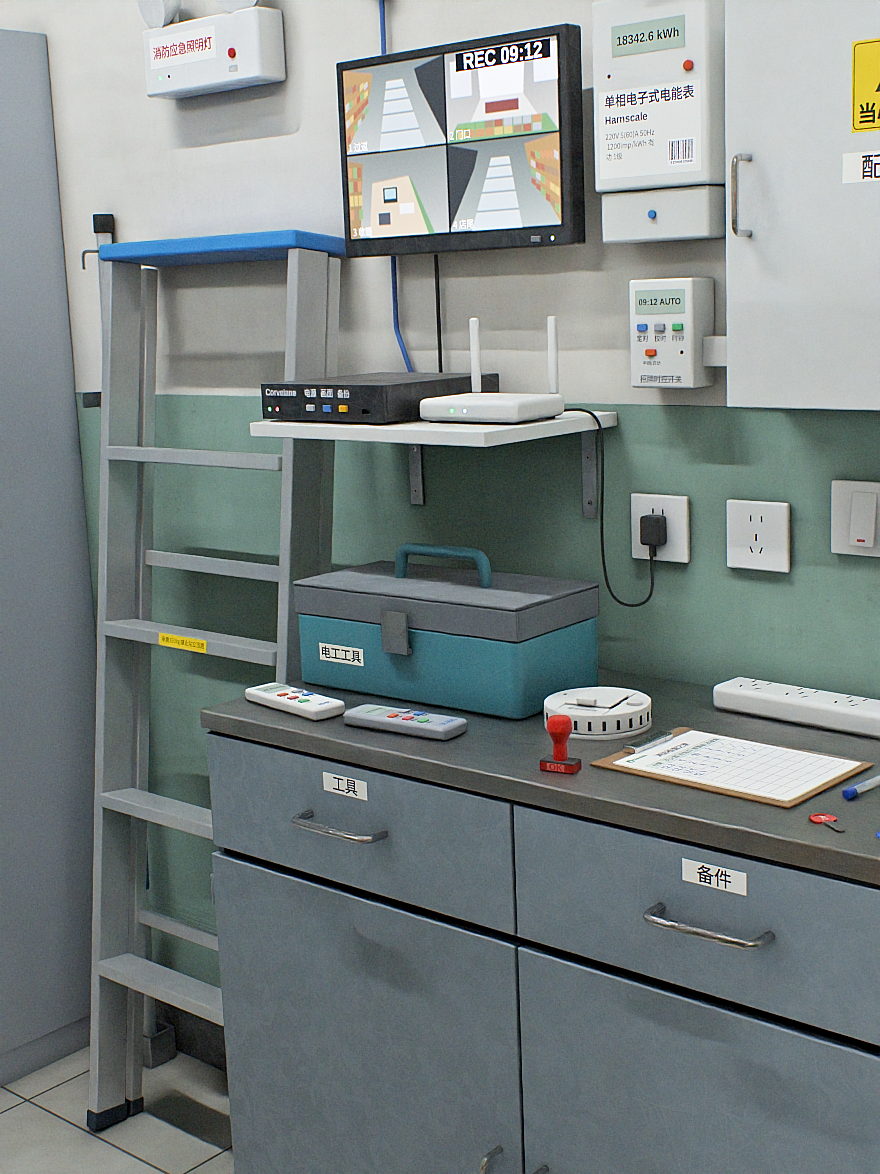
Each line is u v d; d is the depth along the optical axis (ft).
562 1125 5.483
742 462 6.225
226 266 8.004
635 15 5.940
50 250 8.783
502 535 7.098
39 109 8.645
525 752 5.641
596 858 5.181
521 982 5.497
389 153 6.829
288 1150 6.527
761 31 5.443
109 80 8.360
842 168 5.331
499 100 6.397
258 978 6.466
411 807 5.711
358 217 7.011
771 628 6.264
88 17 8.387
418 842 5.717
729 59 5.540
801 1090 4.803
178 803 8.143
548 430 6.222
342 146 7.006
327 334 7.376
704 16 5.754
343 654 6.554
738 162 5.479
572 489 6.797
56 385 8.896
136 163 8.329
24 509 8.810
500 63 6.361
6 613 8.784
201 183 8.023
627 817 5.060
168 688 8.899
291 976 6.324
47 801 9.113
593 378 6.632
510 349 6.896
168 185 8.192
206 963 9.098
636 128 6.018
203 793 8.850
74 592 9.121
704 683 6.517
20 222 8.620
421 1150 5.986
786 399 5.616
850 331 5.412
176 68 7.728
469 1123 5.788
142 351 8.270
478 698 6.133
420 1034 5.882
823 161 5.373
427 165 6.701
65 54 8.565
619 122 6.063
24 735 8.950
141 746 8.481
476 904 5.577
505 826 5.424
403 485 7.447
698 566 6.441
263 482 8.088
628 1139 5.294
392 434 6.228
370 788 5.836
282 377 7.871
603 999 5.263
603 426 6.505
